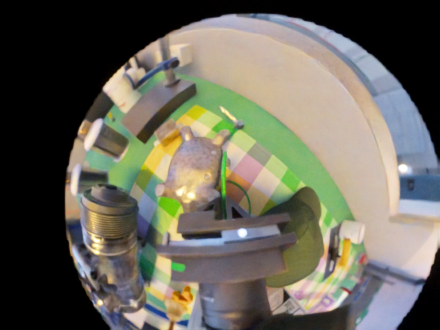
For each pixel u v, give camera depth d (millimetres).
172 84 107
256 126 237
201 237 77
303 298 321
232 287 54
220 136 158
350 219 389
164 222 188
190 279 50
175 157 134
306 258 157
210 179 152
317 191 302
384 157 130
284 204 215
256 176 243
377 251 451
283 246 74
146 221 172
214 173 154
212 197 145
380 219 266
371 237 417
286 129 262
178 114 175
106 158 95
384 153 123
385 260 406
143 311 117
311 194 275
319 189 305
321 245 170
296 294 294
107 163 102
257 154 241
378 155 132
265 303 56
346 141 188
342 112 130
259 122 238
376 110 63
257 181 244
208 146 154
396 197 153
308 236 154
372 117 87
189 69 133
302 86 132
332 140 220
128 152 137
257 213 248
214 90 193
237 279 55
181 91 128
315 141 267
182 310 178
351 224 314
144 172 164
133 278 80
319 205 291
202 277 53
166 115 153
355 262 492
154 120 130
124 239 79
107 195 53
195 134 196
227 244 65
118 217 67
